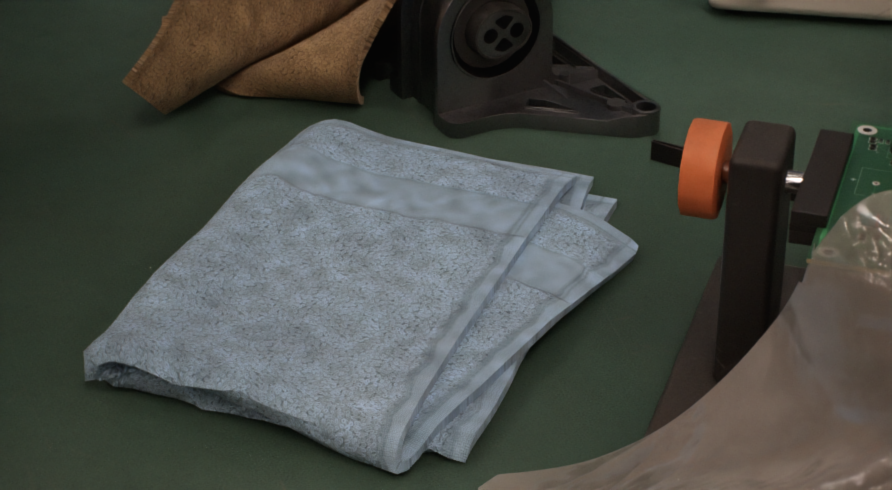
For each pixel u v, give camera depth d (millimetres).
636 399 758
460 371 750
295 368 740
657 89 969
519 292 795
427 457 728
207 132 932
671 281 826
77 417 747
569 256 819
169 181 894
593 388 763
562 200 864
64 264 836
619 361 778
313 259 808
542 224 839
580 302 802
